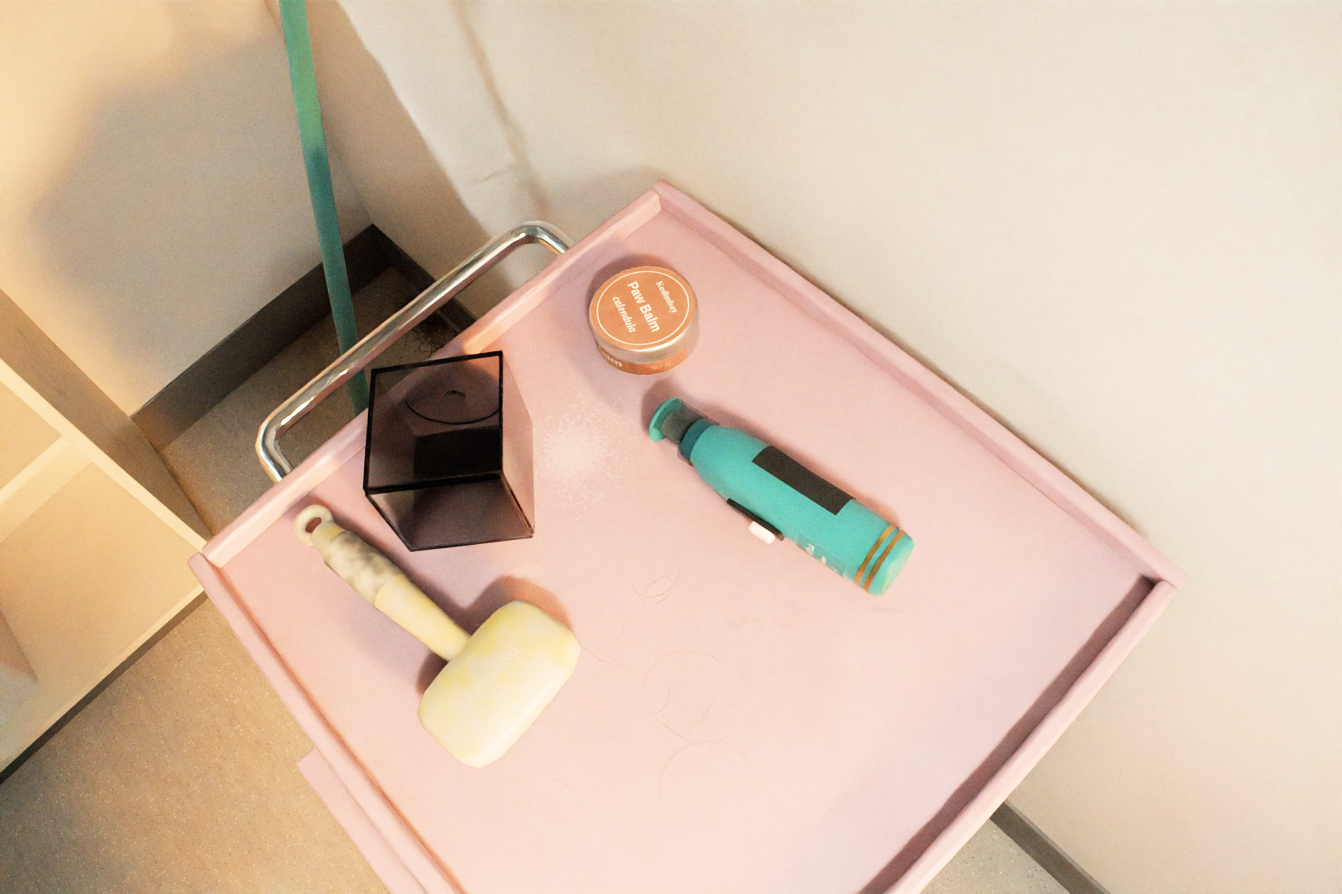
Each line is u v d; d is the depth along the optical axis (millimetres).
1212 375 445
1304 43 295
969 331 586
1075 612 516
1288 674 543
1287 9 292
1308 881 675
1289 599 501
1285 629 520
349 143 1431
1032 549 535
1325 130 312
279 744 1389
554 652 503
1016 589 526
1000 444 549
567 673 505
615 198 851
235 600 563
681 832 490
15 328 1142
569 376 622
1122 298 462
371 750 527
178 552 1442
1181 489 521
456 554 575
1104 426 542
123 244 1351
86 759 1408
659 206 669
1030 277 508
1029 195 466
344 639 559
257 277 1578
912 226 559
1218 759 676
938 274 572
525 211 1049
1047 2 375
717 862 481
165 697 1442
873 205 574
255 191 1465
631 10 621
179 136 1305
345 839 1315
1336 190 325
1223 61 328
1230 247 386
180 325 1524
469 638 521
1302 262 360
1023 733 491
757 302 632
